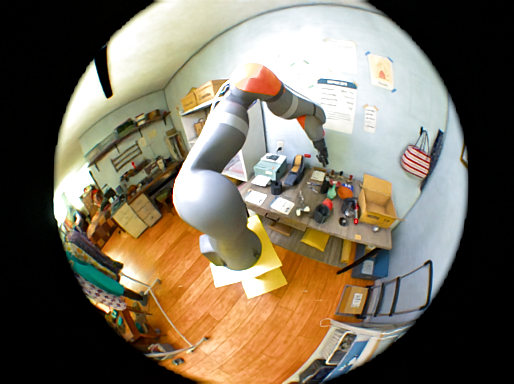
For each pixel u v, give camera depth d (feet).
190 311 2.170
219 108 0.905
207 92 2.446
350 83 1.567
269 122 3.402
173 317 1.686
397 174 1.872
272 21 1.127
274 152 3.992
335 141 2.671
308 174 3.288
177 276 3.342
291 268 3.643
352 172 2.827
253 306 2.614
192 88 3.889
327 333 1.152
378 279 1.953
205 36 1.631
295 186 2.963
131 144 4.447
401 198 1.996
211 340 1.272
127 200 4.062
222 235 0.870
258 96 1.124
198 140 0.916
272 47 1.795
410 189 1.656
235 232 0.940
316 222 2.075
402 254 1.442
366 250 2.975
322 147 1.949
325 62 1.546
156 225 5.632
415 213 1.475
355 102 1.783
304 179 3.135
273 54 1.940
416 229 1.216
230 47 2.121
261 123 3.344
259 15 1.013
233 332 1.719
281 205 2.537
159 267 3.496
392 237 2.417
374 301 1.334
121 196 3.876
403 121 1.148
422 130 0.767
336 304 2.074
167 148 7.053
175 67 2.999
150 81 2.857
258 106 2.987
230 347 1.131
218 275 1.394
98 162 2.337
